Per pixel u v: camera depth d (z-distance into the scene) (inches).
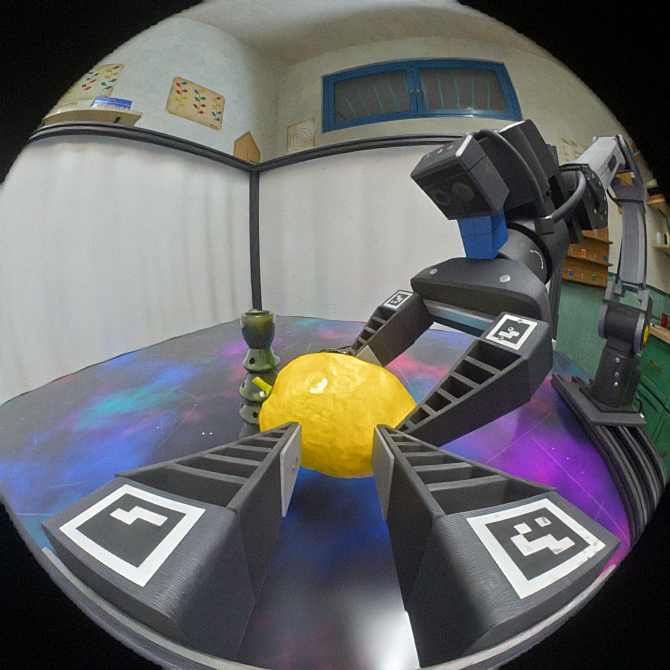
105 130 12.06
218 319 34.23
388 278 31.23
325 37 37.67
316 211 32.77
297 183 32.48
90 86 11.64
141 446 9.29
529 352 3.21
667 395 13.84
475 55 29.56
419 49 35.43
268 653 2.63
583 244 36.52
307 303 37.53
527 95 29.18
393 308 6.86
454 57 32.92
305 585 4.65
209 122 40.89
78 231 14.66
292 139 60.41
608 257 33.58
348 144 26.55
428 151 24.19
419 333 7.02
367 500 7.56
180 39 20.53
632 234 6.41
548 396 13.04
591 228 4.70
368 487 8.14
